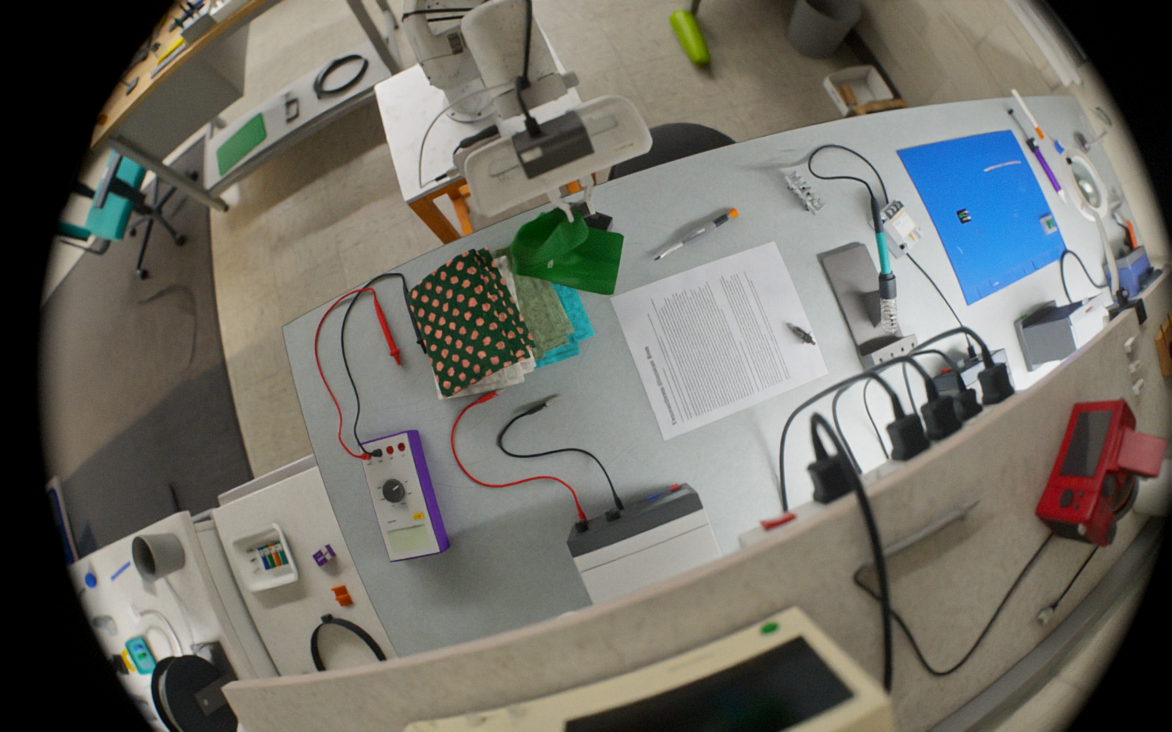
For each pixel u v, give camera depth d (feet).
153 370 5.405
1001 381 1.227
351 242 5.513
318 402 2.419
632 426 2.410
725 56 5.702
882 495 1.089
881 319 2.303
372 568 2.355
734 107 5.636
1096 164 2.565
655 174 2.504
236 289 5.483
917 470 1.094
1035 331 2.246
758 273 2.462
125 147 3.179
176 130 3.690
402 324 2.448
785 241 2.478
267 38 5.838
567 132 1.403
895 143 2.531
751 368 2.427
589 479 2.392
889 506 1.087
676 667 0.988
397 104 3.012
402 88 3.023
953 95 4.395
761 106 5.640
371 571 2.353
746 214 2.488
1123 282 2.284
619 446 2.403
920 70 4.703
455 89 2.668
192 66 3.058
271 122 5.061
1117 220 2.470
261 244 5.526
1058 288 2.470
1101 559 1.061
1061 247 2.484
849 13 5.019
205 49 2.929
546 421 2.412
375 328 2.447
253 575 2.777
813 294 2.457
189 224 5.572
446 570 2.357
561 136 1.405
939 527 1.048
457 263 2.252
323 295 5.466
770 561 1.080
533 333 2.342
